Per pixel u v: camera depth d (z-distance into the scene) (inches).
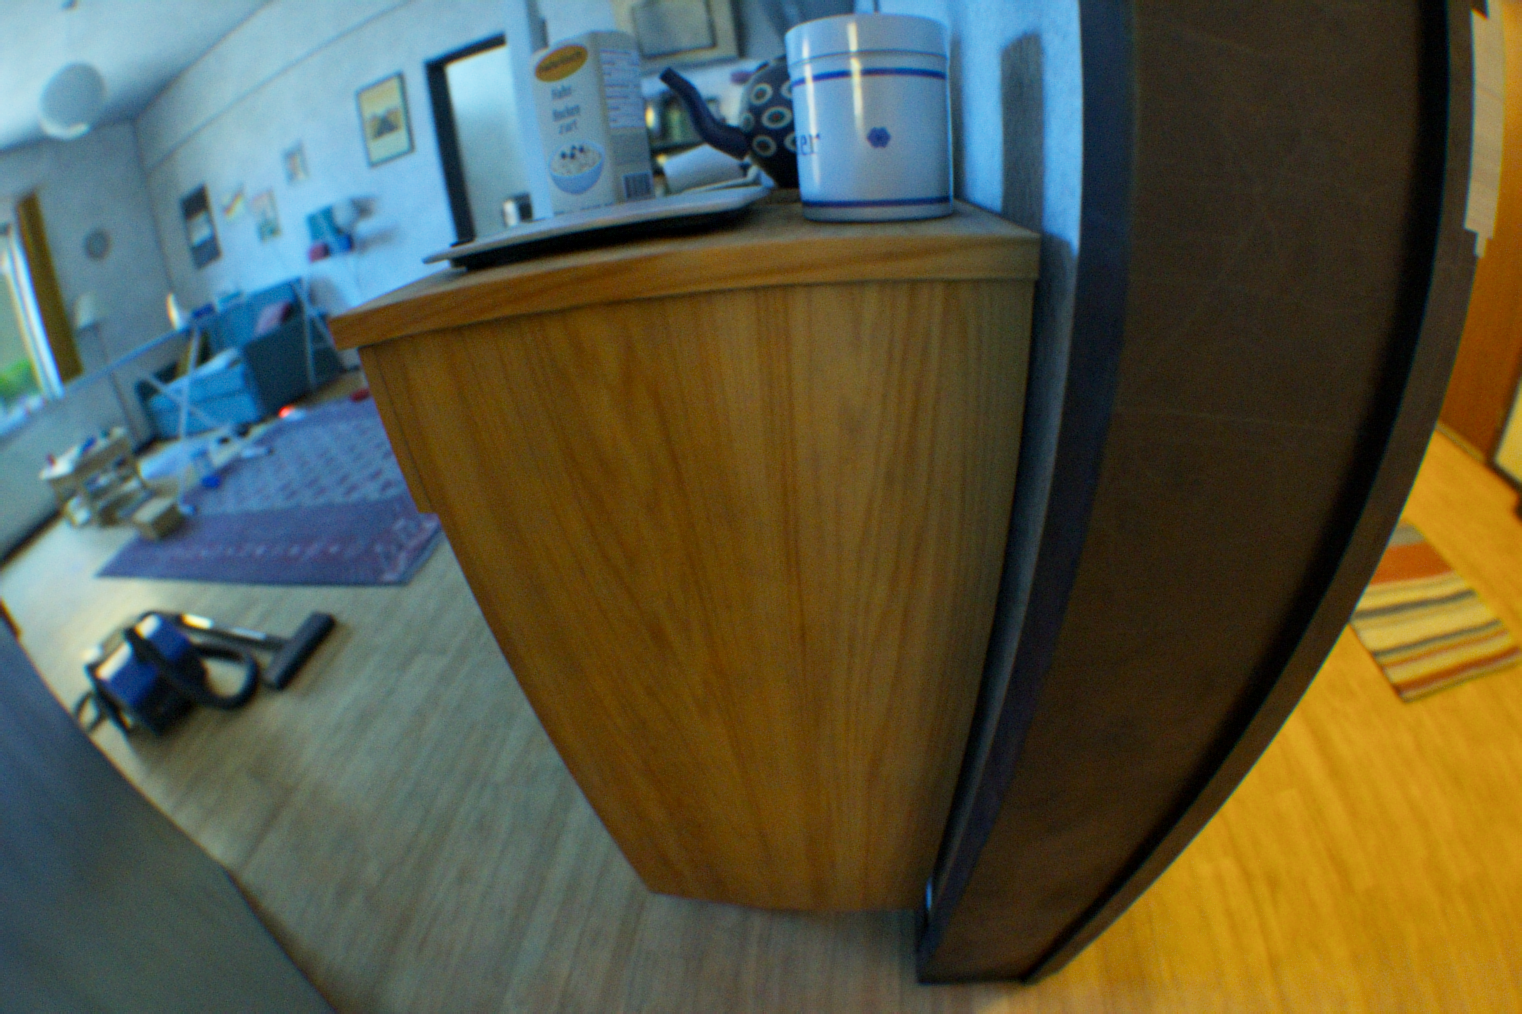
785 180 19.59
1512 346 44.42
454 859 31.83
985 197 14.87
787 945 27.23
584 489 13.54
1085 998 21.57
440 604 55.90
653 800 21.23
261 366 119.01
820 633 15.17
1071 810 13.12
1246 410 7.17
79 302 95.67
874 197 10.97
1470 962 11.24
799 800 19.97
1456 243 4.58
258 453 103.65
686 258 10.21
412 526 69.75
